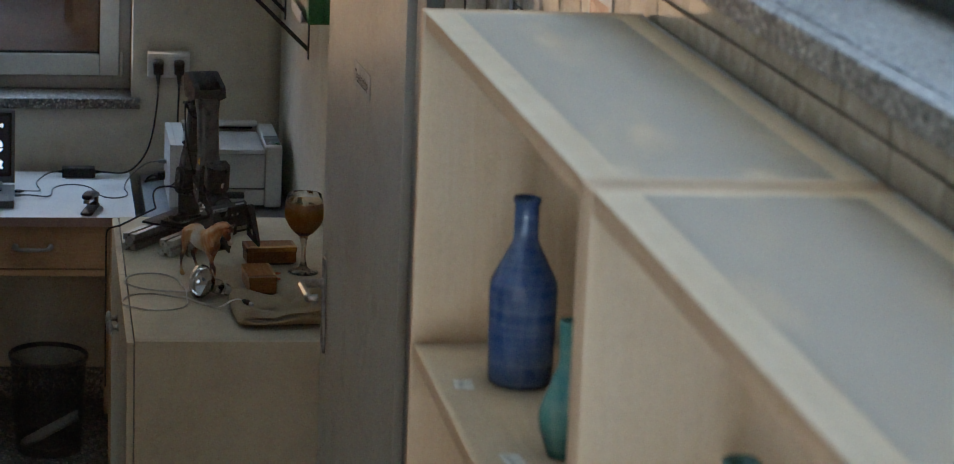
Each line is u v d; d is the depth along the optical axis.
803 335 1.788
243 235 6.673
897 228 2.132
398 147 4.634
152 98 8.089
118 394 6.234
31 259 7.425
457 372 3.153
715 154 2.396
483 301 3.276
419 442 3.302
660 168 2.320
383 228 4.797
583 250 2.247
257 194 7.705
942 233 2.122
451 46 2.978
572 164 2.317
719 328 1.805
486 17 3.152
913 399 1.648
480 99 3.217
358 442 5.103
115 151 8.104
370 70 4.940
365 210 5.004
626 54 2.932
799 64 2.587
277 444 5.773
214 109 6.362
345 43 5.253
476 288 3.271
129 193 7.733
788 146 2.452
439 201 3.237
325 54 6.853
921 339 1.792
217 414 5.731
